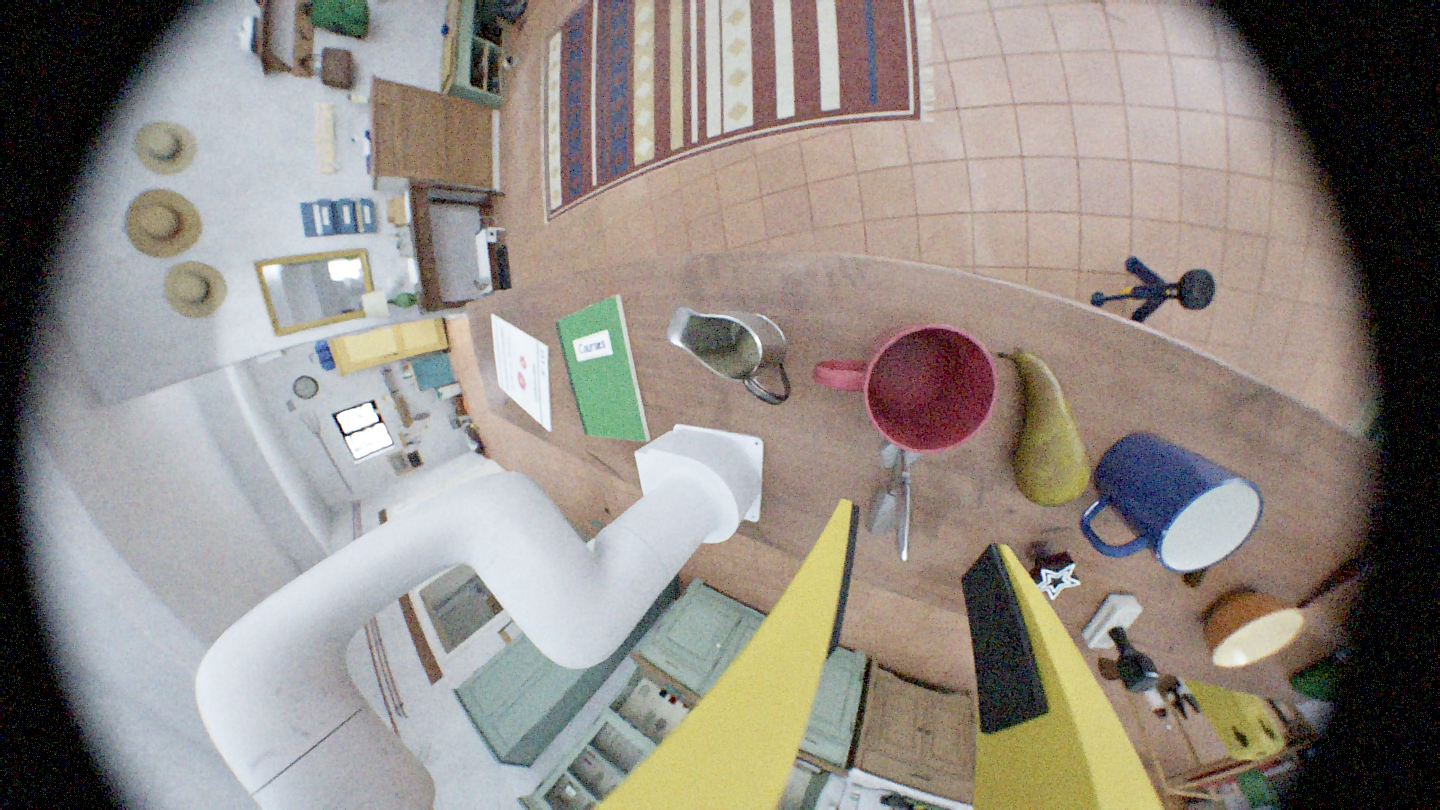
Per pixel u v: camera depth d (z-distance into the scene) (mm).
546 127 1172
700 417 347
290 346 903
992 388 110
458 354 3711
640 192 1141
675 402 359
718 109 774
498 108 1258
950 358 173
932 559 251
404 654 1552
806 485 306
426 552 120
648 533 219
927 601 272
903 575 279
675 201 1085
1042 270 505
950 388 175
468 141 1230
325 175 670
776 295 237
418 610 1958
